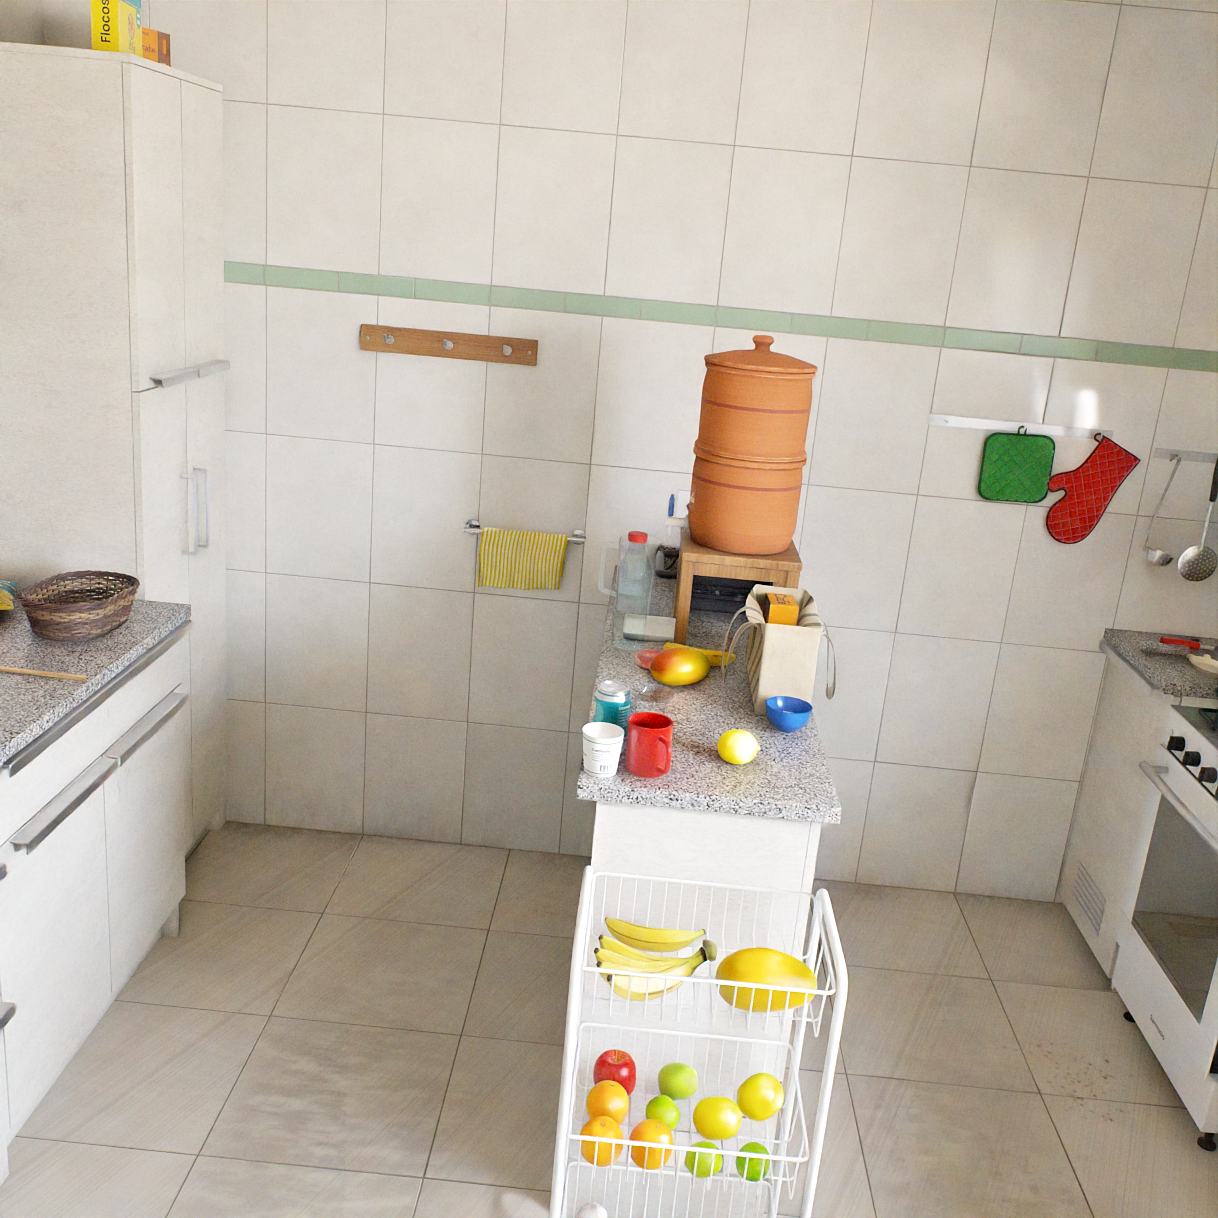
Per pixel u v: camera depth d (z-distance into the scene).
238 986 2.949
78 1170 2.354
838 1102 2.734
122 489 2.823
